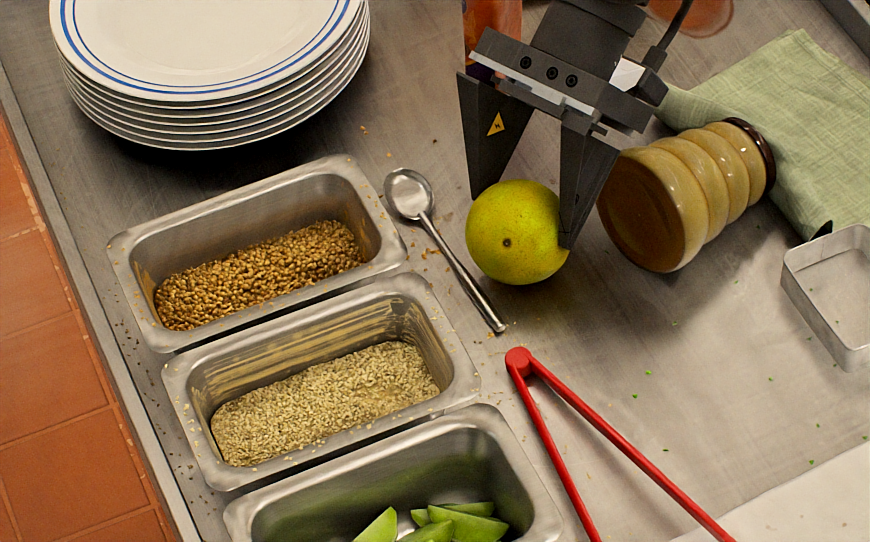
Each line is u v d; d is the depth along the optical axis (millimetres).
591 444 1225
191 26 1411
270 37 1399
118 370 1246
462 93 1261
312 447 1157
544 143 1392
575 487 1183
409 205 1360
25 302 2429
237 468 1151
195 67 1384
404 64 1451
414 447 1156
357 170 1297
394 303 1234
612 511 1192
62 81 1461
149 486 2244
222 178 1388
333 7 1396
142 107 1361
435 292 1310
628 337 1277
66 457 2275
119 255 1262
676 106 1364
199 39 1402
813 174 1351
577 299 1300
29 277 2454
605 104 1207
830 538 1161
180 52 1395
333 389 1215
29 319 2411
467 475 1186
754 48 1442
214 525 1202
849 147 1366
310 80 1366
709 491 1197
